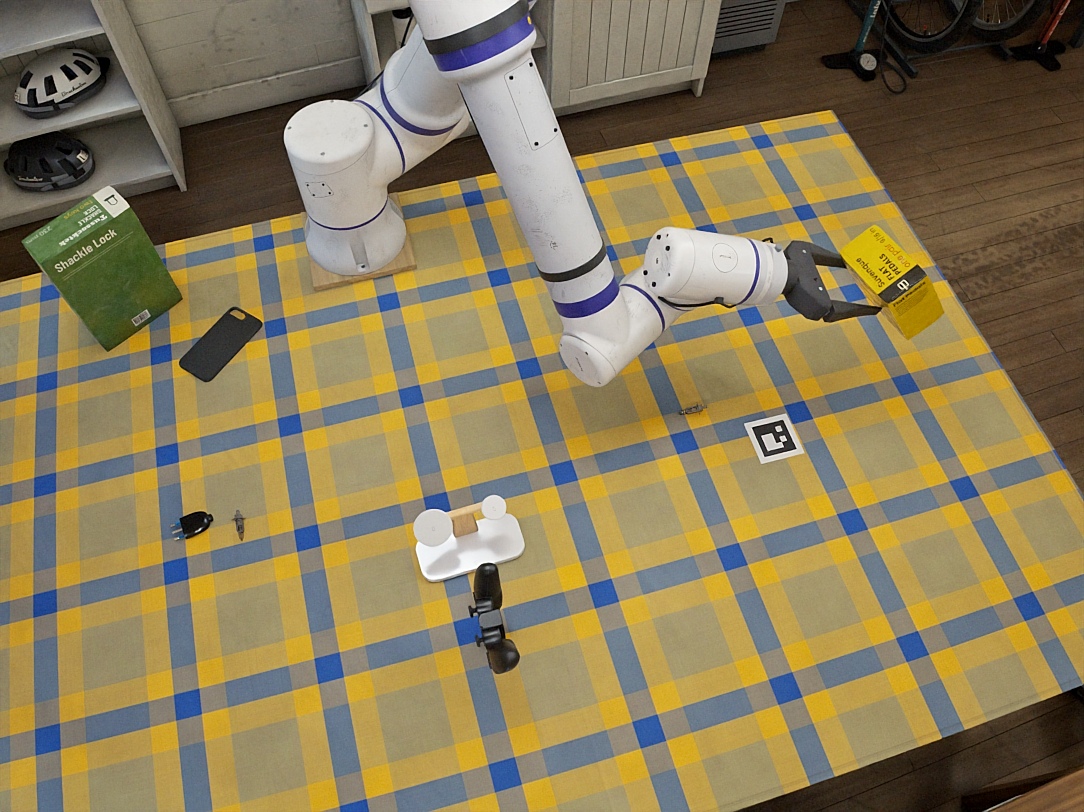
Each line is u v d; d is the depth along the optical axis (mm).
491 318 1570
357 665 1248
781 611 1296
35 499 1375
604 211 1708
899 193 2778
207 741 1188
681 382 1504
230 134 2892
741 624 1286
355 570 1323
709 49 2803
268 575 1317
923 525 1370
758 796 1161
